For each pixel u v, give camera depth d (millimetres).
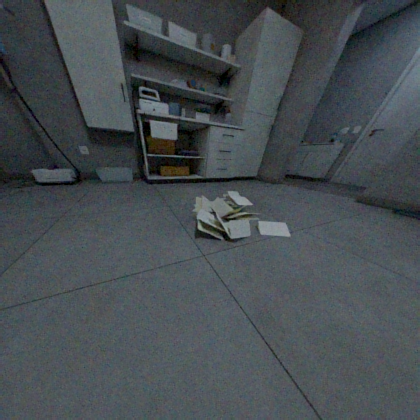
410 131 1757
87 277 408
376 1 1593
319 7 1347
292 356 266
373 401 220
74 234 611
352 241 668
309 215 963
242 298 370
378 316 343
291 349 275
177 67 1546
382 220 941
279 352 270
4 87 1197
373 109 1982
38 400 206
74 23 1043
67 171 1380
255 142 1985
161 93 1618
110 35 1136
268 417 201
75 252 505
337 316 339
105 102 1341
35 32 1110
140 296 362
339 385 234
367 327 319
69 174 1400
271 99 1721
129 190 1358
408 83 1709
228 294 379
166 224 739
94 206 927
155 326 301
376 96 1939
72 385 220
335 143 2202
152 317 317
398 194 1140
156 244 572
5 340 267
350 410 211
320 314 341
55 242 553
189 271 448
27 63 1174
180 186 1643
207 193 1395
